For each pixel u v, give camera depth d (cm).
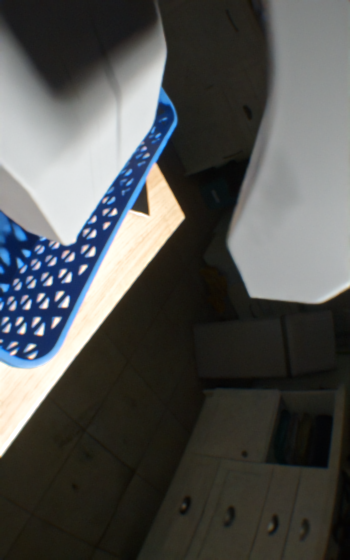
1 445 20.9
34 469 102.5
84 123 6.2
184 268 210.9
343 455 129.9
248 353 179.9
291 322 167.6
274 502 120.6
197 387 198.3
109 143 7.7
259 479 133.5
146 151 26.9
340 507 115.0
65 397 121.4
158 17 8.1
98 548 113.1
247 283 6.1
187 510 134.7
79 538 107.8
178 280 202.9
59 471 110.6
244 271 5.6
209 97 191.0
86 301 30.9
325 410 168.0
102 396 136.8
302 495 117.5
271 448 151.2
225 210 282.8
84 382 130.6
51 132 5.4
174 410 175.5
